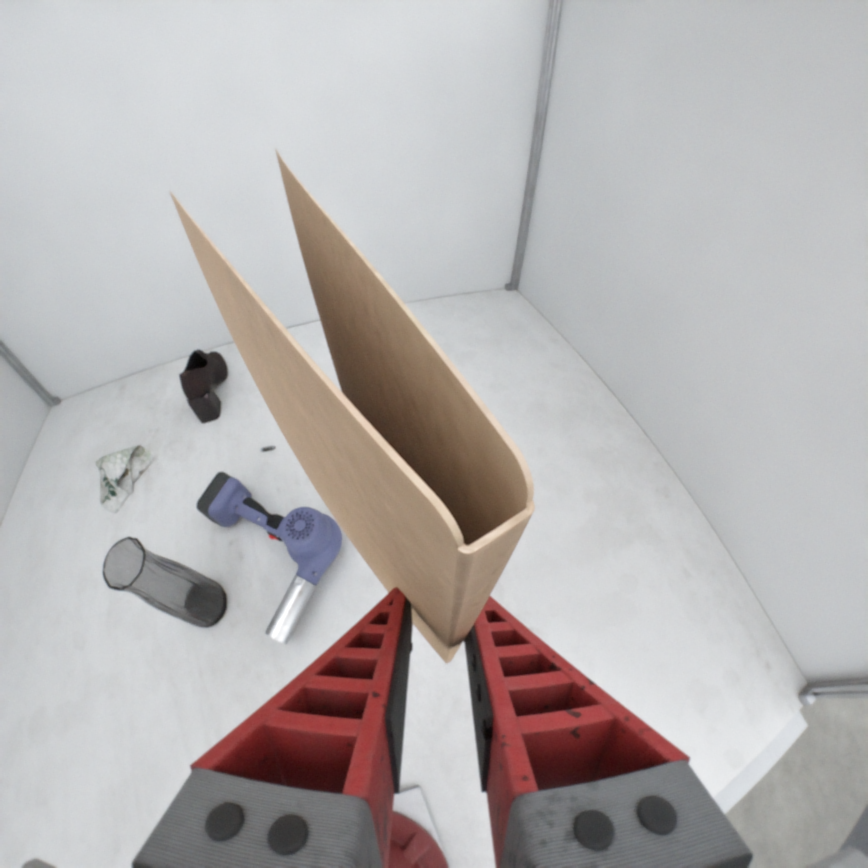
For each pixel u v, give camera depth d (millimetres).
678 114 376
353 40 448
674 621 454
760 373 412
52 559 467
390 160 669
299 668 420
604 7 379
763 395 415
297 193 80
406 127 618
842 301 270
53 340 626
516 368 818
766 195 314
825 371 313
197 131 478
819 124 222
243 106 478
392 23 439
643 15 334
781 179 287
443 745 362
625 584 501
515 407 740
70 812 238
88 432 673
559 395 766
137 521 541
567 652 440
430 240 863
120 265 597
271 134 541
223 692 384
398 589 97
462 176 747
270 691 394
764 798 634
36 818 223
